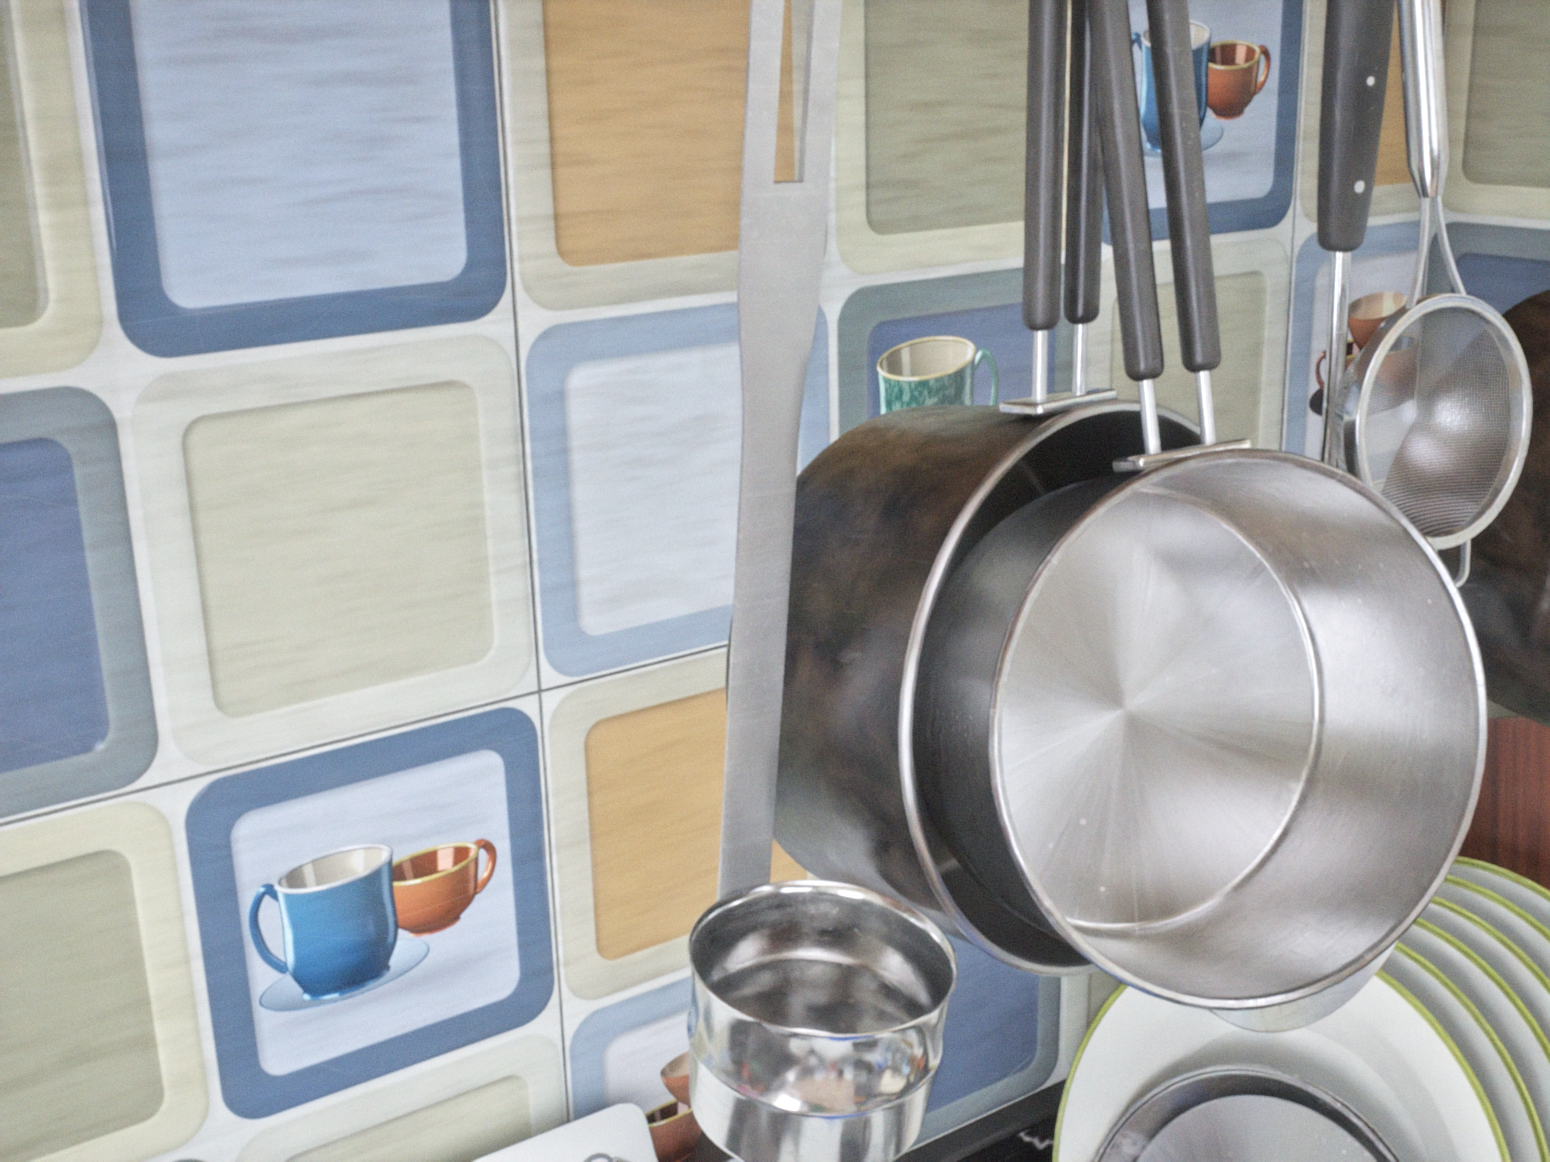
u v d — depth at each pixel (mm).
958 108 786
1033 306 485
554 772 744
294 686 668
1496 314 555
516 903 748
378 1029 724
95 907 643
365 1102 727
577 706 742
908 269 790
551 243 686
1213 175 890
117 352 602
